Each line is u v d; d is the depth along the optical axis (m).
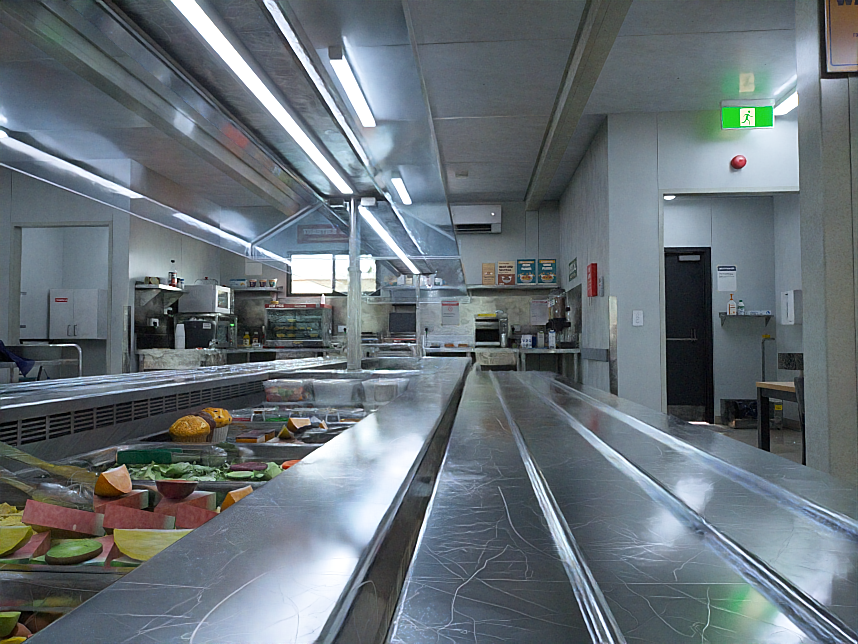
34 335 7.700
